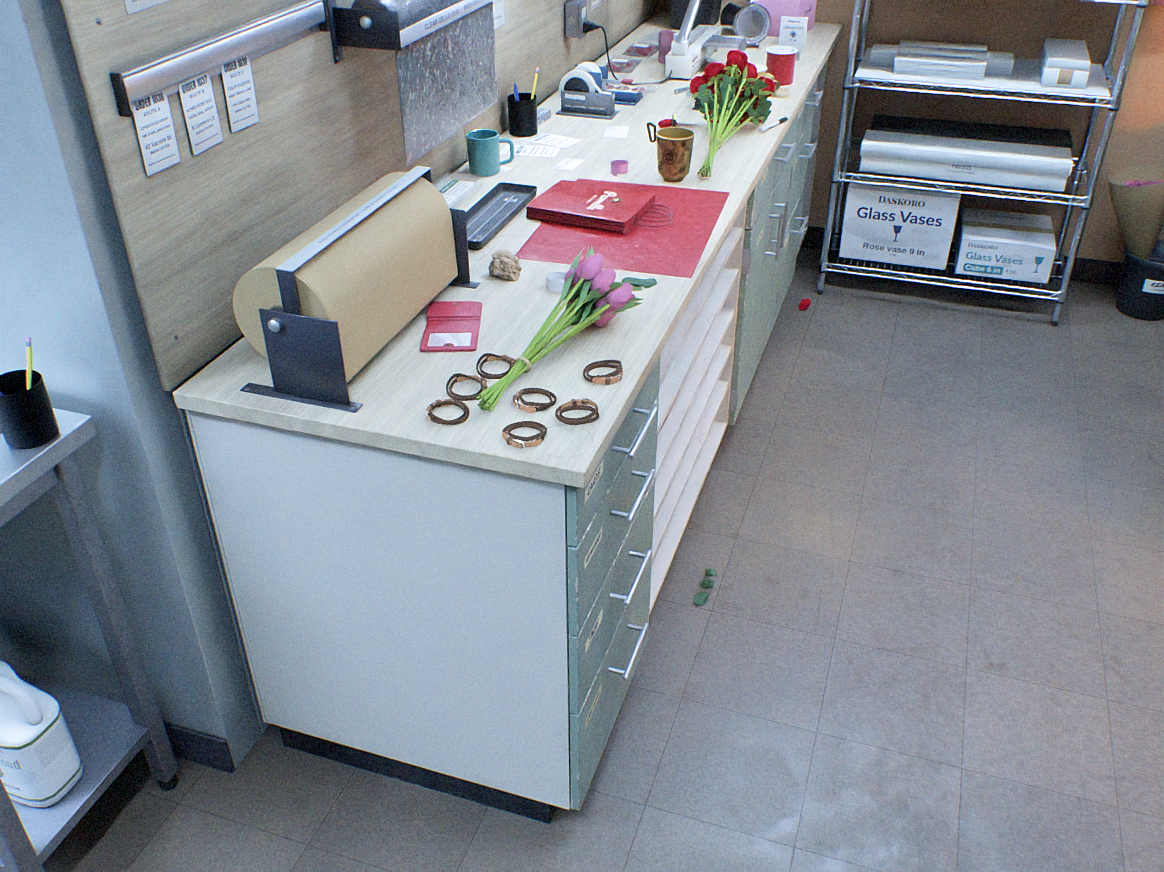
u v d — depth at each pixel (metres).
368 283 1.745
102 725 2.085
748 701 2.384
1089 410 3.401
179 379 1.773
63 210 1.551
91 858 2.062
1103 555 2.799
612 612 2.002
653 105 3.110
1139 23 3.295
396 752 2.129
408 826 2.117
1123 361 3.666
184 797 2.180
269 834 2.104
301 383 1.715
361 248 1.752
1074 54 3.524
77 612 2.114
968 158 3.694
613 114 3.018
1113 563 2.772
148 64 1.549
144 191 1.615
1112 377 3.575
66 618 2.139
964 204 4.194
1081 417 3.367
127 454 1.800
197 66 1.650
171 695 2.163
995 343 3.782
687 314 2.393
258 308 1.681
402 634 1.923
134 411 1.738
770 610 2.633
